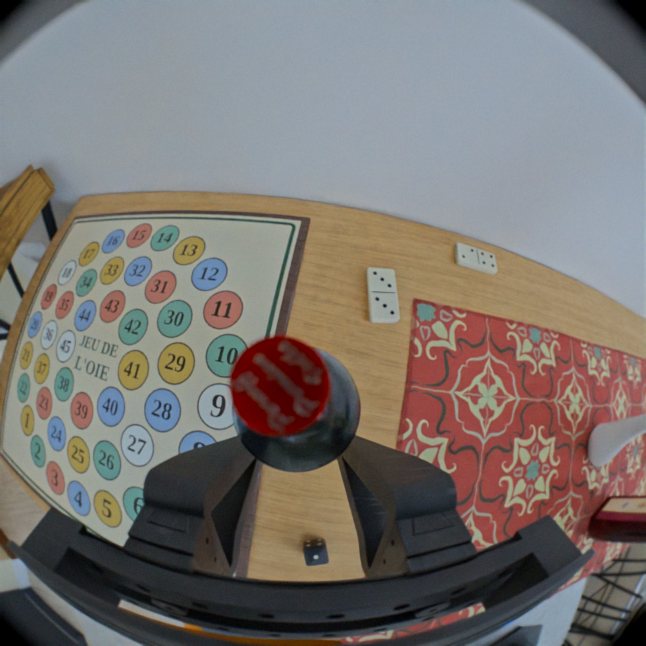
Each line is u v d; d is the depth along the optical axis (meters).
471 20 0.069
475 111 0.132
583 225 0.174
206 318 0.199
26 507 0.545
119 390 0.172
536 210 0.189
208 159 0.224
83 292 0.205
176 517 0.051
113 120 0.168
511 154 0.152
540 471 0.157
